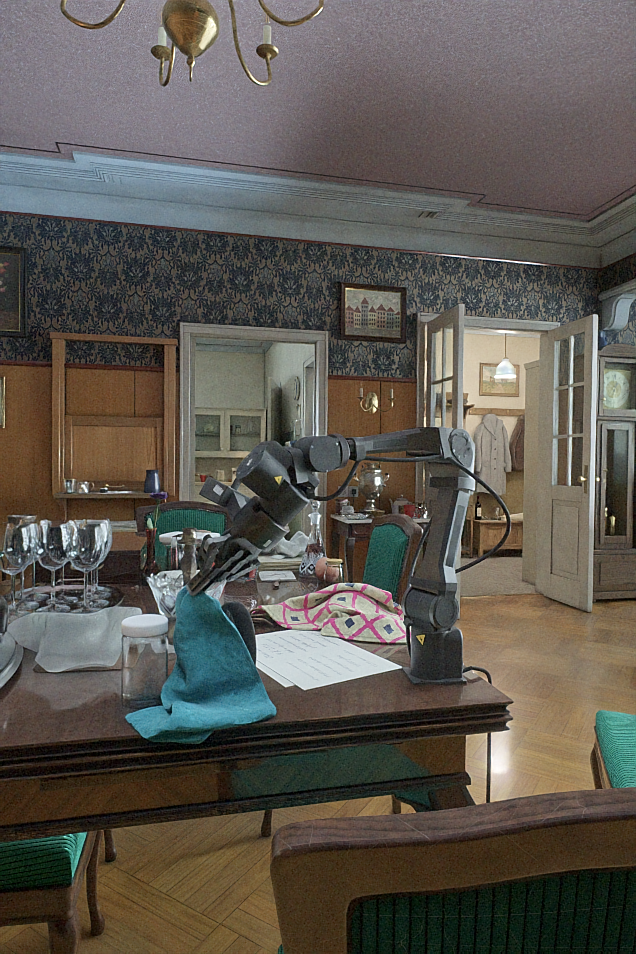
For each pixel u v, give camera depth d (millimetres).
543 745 2443
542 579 5326
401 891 323
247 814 1943
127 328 4422
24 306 4241
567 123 3341
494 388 7692
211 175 3956
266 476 839
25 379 4256
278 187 4084
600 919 326
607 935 328
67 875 1014
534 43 2711
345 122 3354
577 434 4797
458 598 4404
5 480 4240
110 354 4399
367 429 4840
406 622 1048
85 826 851
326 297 4758
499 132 3439
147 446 4427
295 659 1131
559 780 2172
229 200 4348
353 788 943
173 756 837
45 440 4294
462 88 3040
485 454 7517
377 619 1273
